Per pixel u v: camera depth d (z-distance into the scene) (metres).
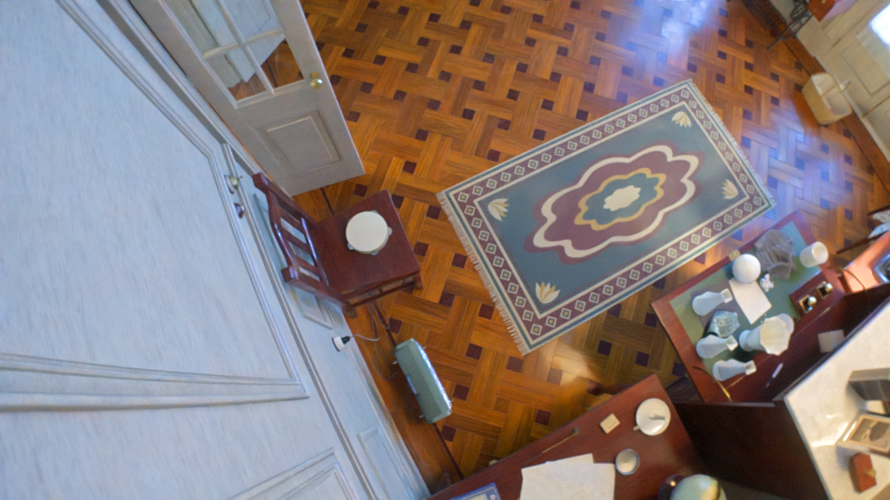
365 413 2.104
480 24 3.219
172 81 1.381
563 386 2.574
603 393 2.500
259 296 1.400
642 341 2.635
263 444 0.932
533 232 2.802
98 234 0.676
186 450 0.649
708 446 1.932
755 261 1.850
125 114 0.966
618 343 2.634
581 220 2.821
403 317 2.681
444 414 2.280
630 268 2.742
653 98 3.052
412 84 3.084
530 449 1.800
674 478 1.742
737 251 1.992
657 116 3.015
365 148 2.960
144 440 0.561
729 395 1.826
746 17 3.289
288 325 1.594
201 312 0.956
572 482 1.760
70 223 0.606
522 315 2.674
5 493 0.319
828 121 2.957
